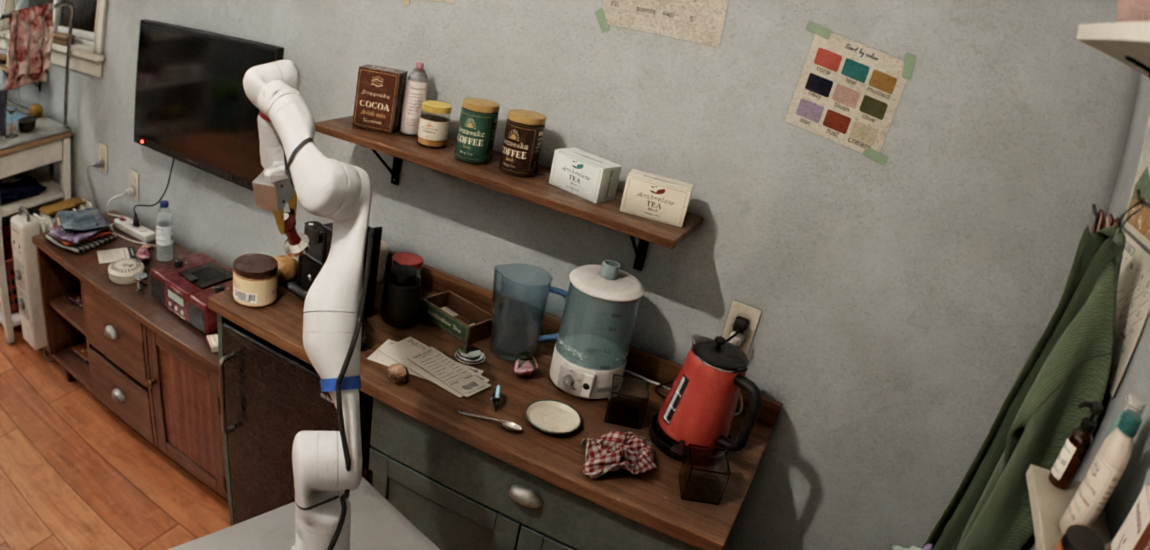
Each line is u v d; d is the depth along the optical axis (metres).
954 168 1.392
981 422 1.499
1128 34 0.545
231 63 1.988
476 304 1.942
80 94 2.593
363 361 1.611
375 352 1.655
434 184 1.938
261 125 1.318
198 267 2.116
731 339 1.667
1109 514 0.825
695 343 1.545
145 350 2.055
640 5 1.577
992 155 1.349
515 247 1.886
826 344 1.614
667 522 1.321
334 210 1.125
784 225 1.583
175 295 2.002
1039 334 1.394
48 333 2.414
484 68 1.782
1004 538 1.099
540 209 1.826
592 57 1.660
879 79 1.409
